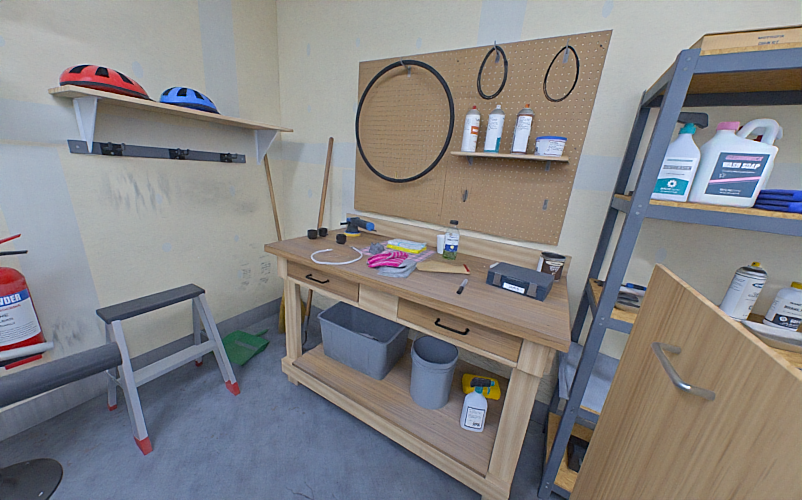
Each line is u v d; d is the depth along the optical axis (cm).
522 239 136.2
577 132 116.6
